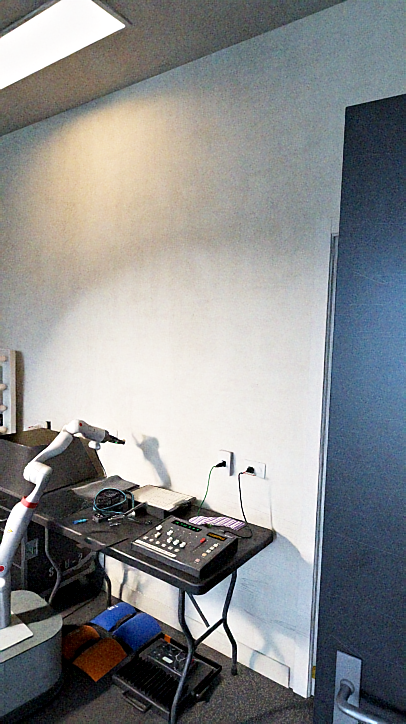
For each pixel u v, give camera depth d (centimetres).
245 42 213.9
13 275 333.7
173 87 239.8
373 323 80.1
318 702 89.3
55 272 305.0
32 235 317.9
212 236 230.0
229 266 225.0
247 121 215.3
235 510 229.9
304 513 206.3
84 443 296.0
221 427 232.4
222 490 234.0
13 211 329.8
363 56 183.3
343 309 82.7
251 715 200.2
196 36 212.0
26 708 195.3
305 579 207.6
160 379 255.0
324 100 193.4
